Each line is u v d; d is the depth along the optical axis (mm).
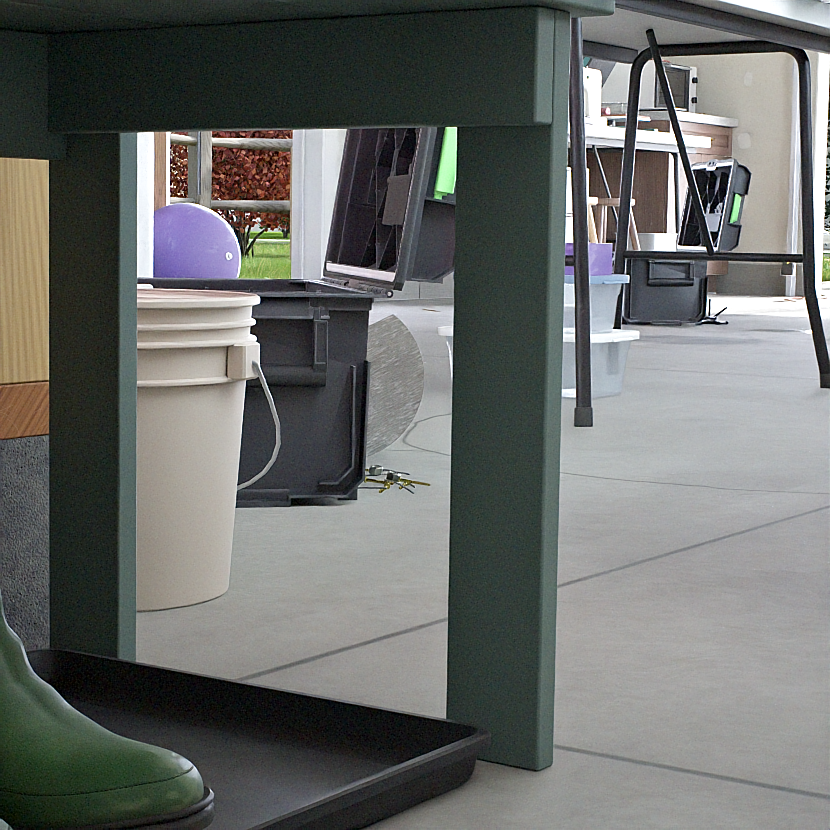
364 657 1389
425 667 1360
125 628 1281
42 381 1345
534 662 1097
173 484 1531
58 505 1298
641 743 1168
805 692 1305
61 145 1264
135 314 1268
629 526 2024
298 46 1136
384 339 2529
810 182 3832
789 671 1366
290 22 1138
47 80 1249
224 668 1346
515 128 1079
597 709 1249
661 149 8546
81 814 921
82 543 1288
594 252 3536
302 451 2147
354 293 2119
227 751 1123
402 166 2444
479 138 1093
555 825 1004
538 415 1084
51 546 1304
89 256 1266
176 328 1504
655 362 4561
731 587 1686
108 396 1265
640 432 2971
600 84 8622
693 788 1075
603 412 3287
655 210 9066
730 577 1735
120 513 1269
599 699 1276
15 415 1323
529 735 1103
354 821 978
